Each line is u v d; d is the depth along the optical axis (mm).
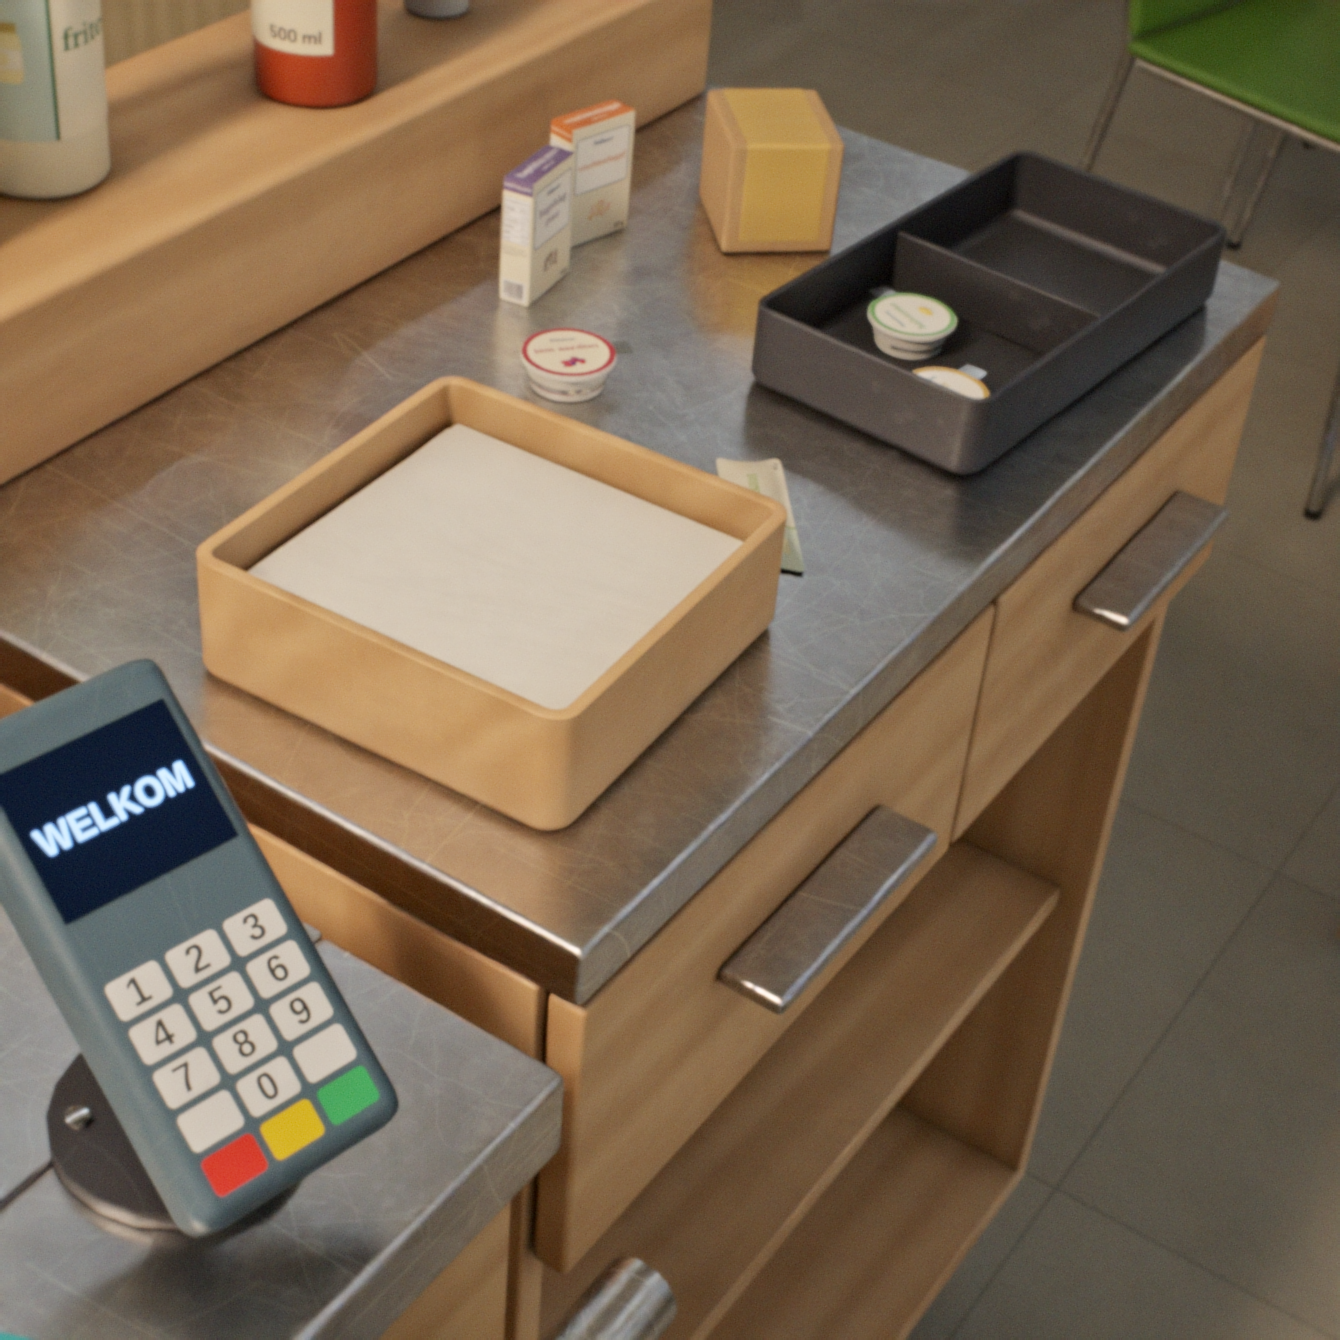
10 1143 769
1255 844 2333
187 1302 725
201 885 727
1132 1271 1895
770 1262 1714
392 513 1009
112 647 984
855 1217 1753
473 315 1233
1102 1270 1894
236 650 952
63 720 722
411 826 909
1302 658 2593
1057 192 1343
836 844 1056
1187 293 1269
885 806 1094
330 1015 733
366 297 1239
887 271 1272
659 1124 1002
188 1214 697
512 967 888
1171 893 2265
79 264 1071
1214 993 2159
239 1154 704
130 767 728
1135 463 1231
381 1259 745
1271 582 2708
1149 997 2149
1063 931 1653
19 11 1056
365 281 1253
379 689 916
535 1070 813
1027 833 1629
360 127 1208
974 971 1560
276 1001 726
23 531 1046
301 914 954
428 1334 851
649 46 1402
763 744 965
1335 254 3405
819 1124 1442
